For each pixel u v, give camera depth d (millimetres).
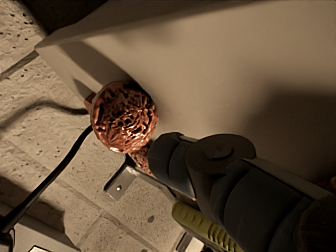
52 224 269
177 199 302
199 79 87
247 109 83
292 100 68
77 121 268
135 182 357
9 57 210
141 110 112
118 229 348
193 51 77
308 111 68
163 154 68
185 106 108
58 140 257
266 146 93
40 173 248
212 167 52
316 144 76
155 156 70
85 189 294
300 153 84
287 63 60
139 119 110
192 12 67
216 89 85
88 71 148
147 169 205
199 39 72
